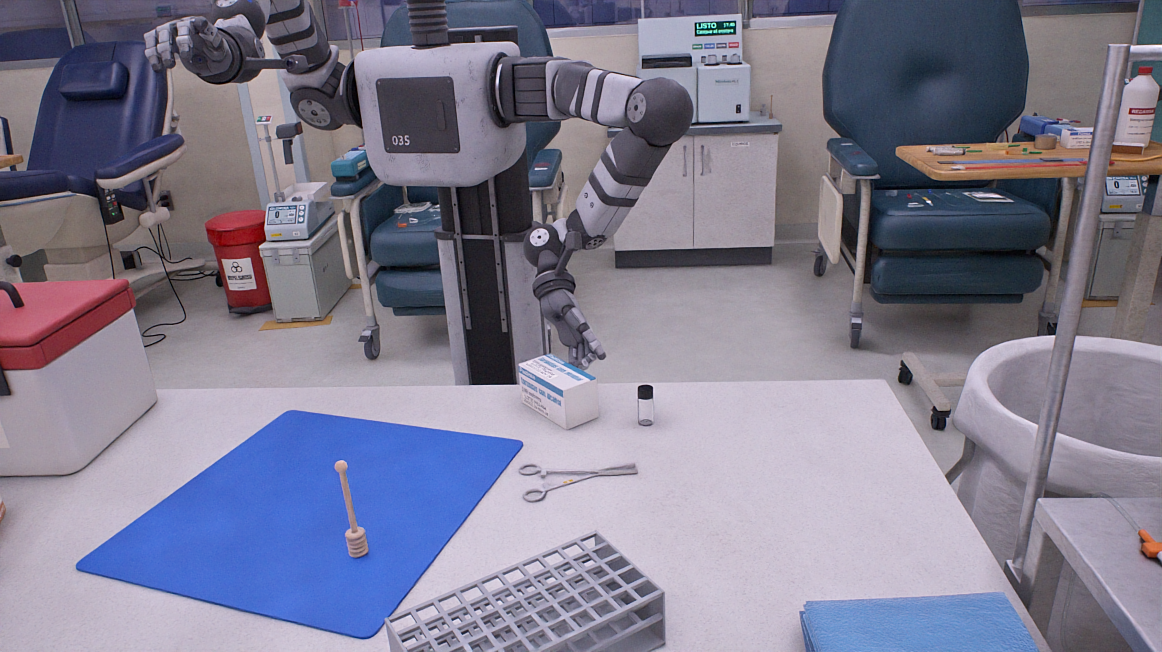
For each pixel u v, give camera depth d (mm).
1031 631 700
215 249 3693
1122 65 609
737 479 946
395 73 1358
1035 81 3994
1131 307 2429
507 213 1601
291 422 1128
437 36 1367
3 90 4395
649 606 714
